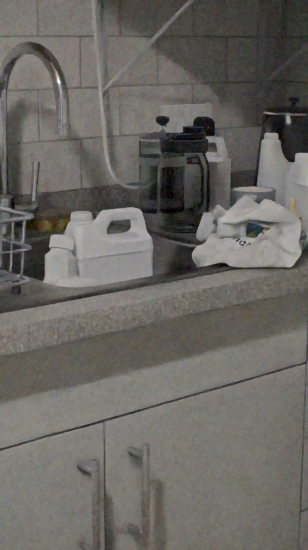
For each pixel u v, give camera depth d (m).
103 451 1.574
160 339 1.611
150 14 2.220
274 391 1.803
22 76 2.043
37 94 2.072
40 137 2.095
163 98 2.282
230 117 2.421
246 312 1.724
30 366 1.461
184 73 2.309
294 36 2.457
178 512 1.700
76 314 1.447
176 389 1.650
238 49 2.401
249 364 1.750
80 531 1.571
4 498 1.469
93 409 1.548
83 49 2.125
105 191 2.214
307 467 1.897
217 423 1.724
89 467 1.528
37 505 1.510
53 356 1.484
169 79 2.284
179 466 1.684
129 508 1.628
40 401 1.482
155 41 2.241
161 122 2.120
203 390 1.690
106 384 1.556
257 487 1.817
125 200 2.253
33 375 1.466
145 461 1.574
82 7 2.106
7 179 1.952
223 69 2.382
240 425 1.761
